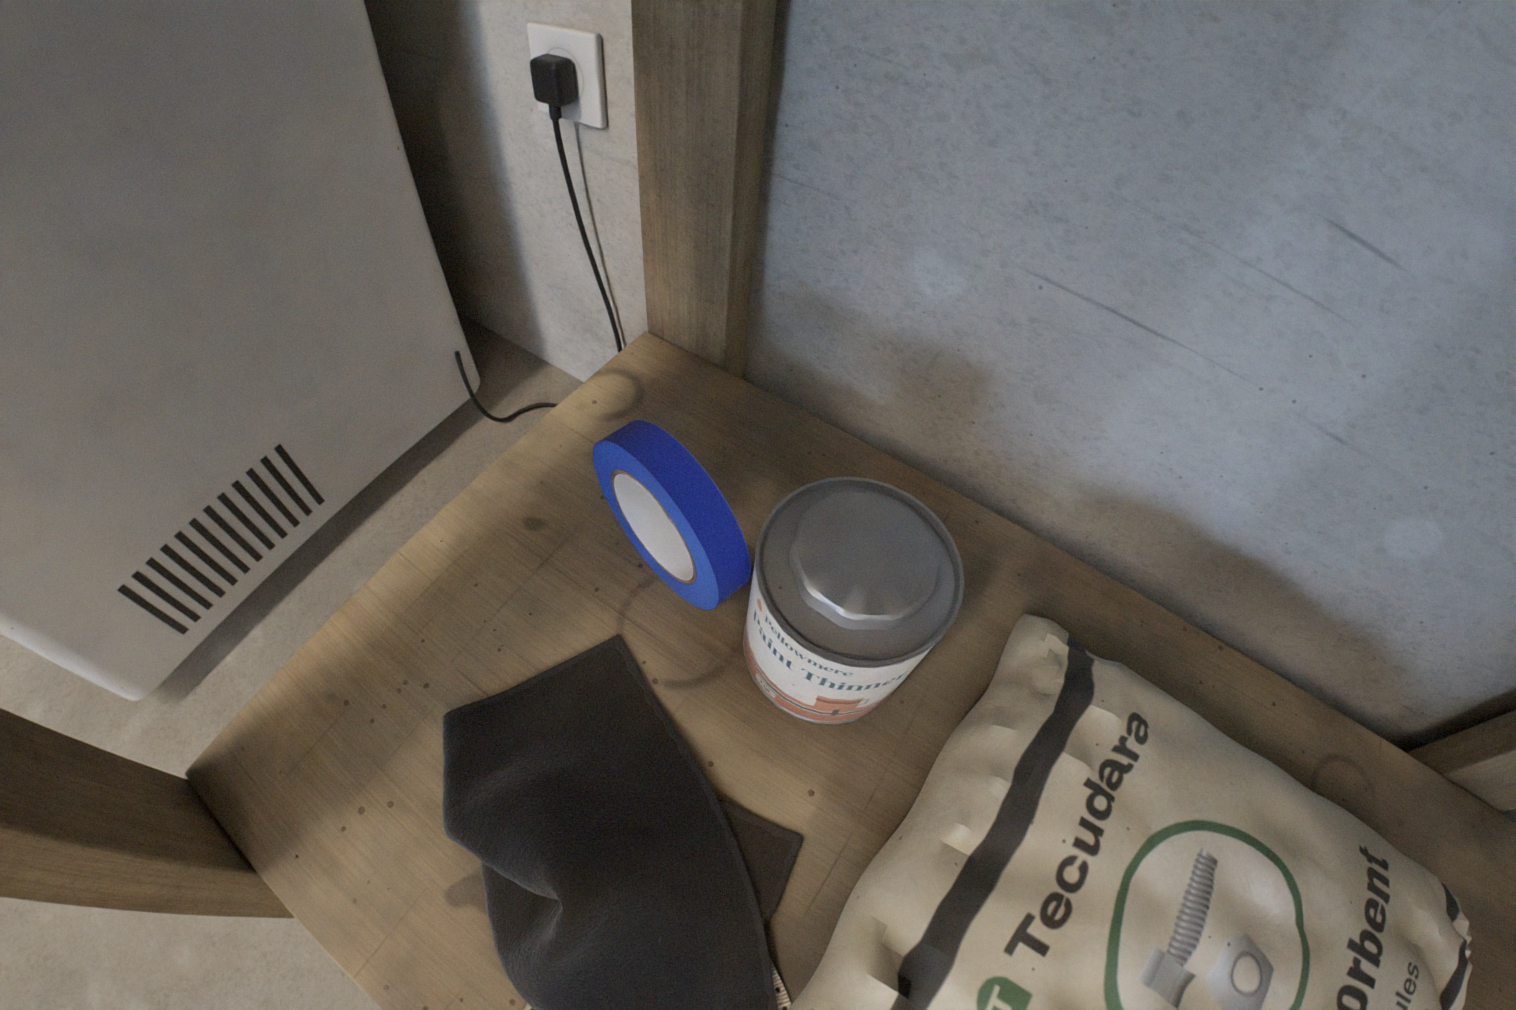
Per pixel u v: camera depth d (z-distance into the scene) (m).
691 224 0.447
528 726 0.351
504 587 0.406
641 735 0.354
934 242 0.418
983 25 0.299
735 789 0.345
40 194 0.256
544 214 0.628
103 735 0.485
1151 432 0.419
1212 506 0.426
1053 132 0.321
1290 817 0.269
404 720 0.347
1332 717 0.388
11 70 0.206
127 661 0.449
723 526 0.329
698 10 0.319
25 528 0.327
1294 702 0.395
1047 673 0.333
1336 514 0.364
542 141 0.551
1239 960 0.221
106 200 0.297
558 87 0.454
